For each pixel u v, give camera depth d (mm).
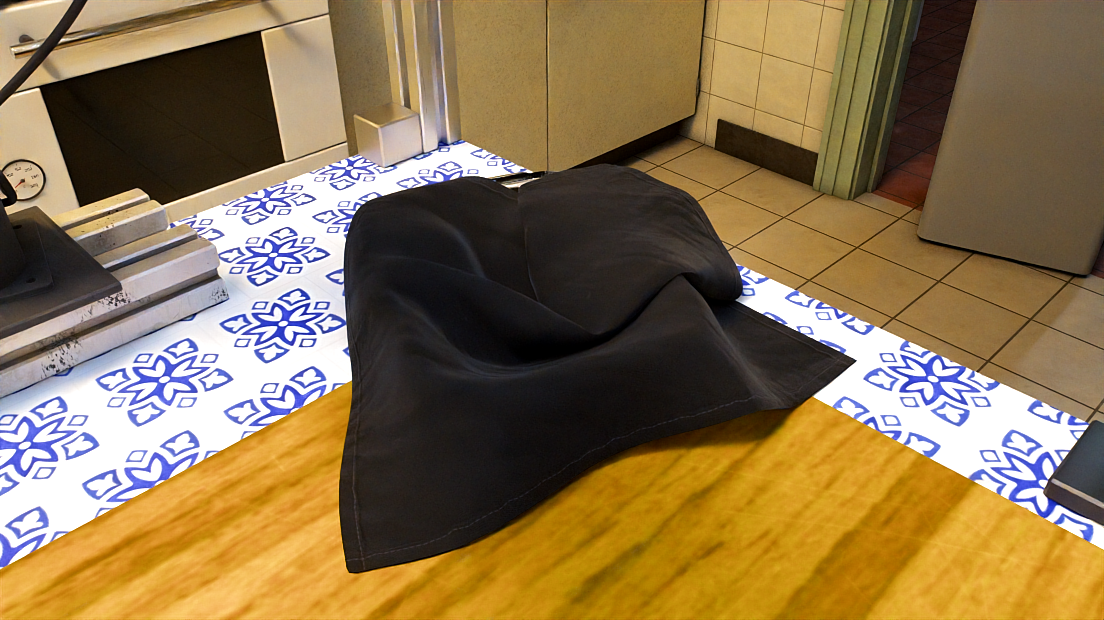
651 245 511
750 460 442
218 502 420
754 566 388
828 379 492
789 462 440
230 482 431
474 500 404
